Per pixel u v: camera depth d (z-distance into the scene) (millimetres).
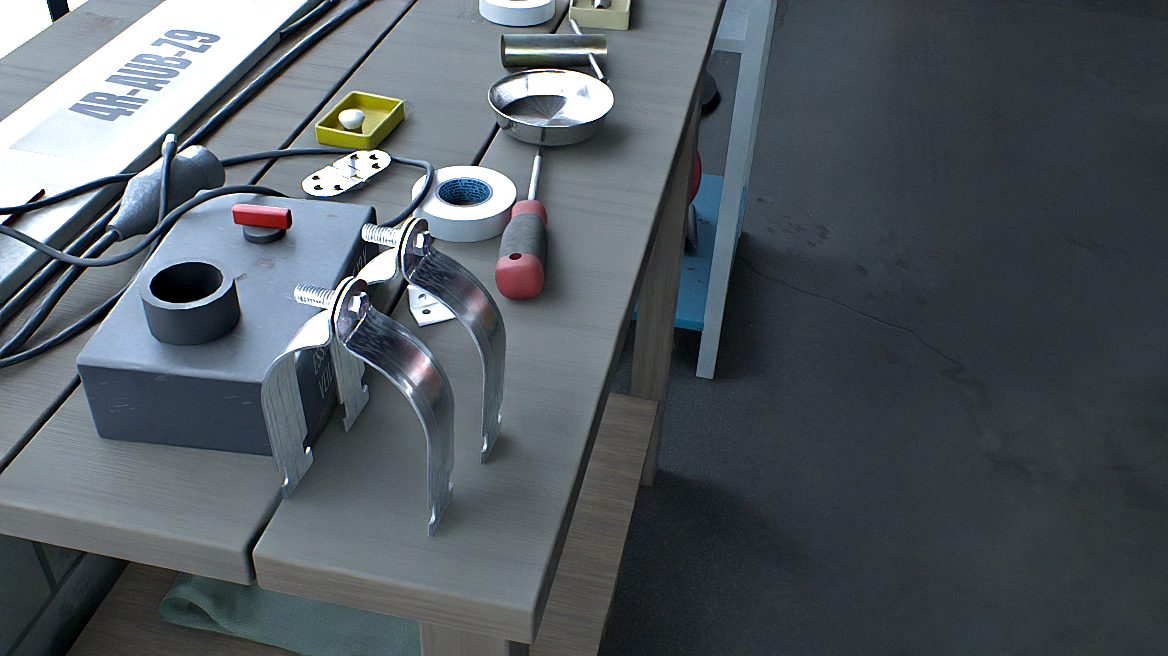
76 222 786
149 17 1050
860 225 2344
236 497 602
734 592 1568
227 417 608
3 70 980
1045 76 2974
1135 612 1575
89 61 971
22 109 898
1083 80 2965
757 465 1769
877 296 2146
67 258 720
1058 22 3274
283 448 585
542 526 596
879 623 1538
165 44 1005
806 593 1573
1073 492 1756
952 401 1914
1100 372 1996
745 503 1703
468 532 590
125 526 583
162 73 959
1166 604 1589
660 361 1564
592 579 1348
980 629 1538
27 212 783
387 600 573
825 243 2283
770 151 2577
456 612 567
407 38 1074
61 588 1282
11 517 598
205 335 607
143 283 608
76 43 1030
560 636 1281
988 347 2037
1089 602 1585
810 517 1687
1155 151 2669
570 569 1358
